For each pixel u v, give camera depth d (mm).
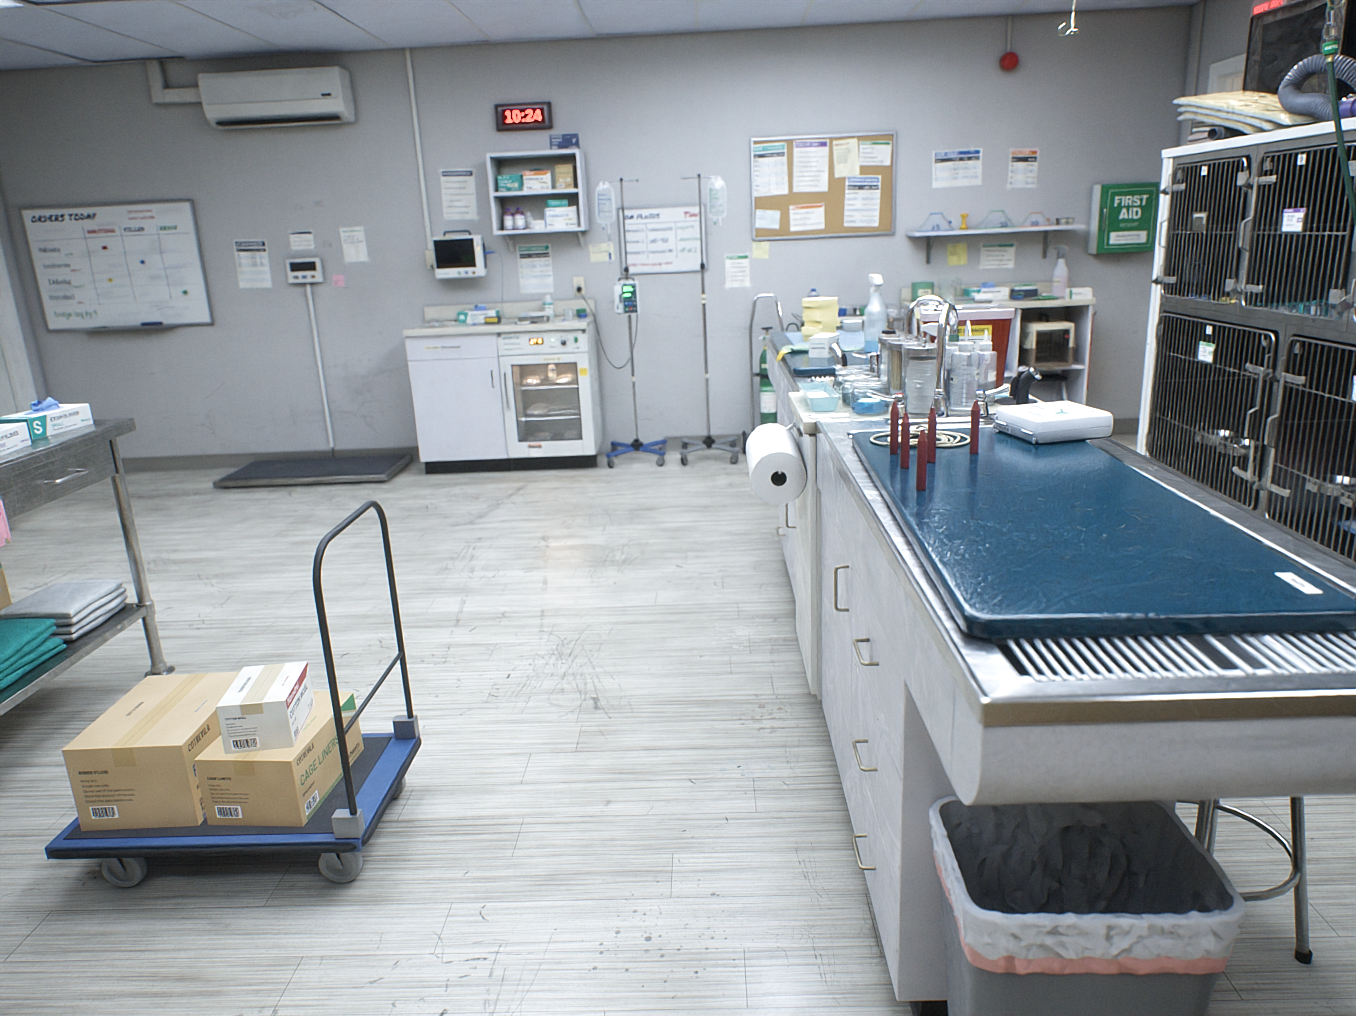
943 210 5774
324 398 6182
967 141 5662
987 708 997
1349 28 3447
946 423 2356
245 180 5831
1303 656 1072
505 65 5610
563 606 3707
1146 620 1128
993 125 5633
